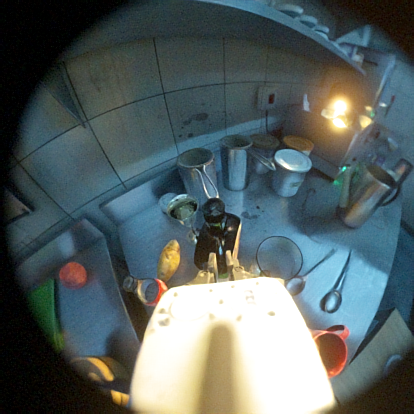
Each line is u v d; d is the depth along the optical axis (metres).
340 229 0.411
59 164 0.224
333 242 0.383
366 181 0.318
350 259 0.336
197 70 0.315
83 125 0.211
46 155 0.190
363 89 0.610
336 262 0.343
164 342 0.055
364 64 0.512
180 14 0.113
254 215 0.449
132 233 0.402
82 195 0.305
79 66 0.146
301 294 0.298
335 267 0.334
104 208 0.352
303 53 0.405
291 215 0.450
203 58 0.299
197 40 0.255
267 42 0.312
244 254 0.370
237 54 0.339
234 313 0.075
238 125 0.539
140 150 0.362
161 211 0.460
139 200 0.426
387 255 0.337
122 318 0.248
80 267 0.279
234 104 0.464
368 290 0.281
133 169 0.380
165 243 0.386
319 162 0.569
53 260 0.281
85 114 0.214
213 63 0.324
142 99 0.283
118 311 0.257
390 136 1.083
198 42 0.260
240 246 0.385
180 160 0.365
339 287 0.287
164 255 0.316
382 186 0.280
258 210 0.464
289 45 0.312
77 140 0.231
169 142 0.408
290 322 0.065
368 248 0.361
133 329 0.237
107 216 0.372
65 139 0.209
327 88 0.762
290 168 0.401
